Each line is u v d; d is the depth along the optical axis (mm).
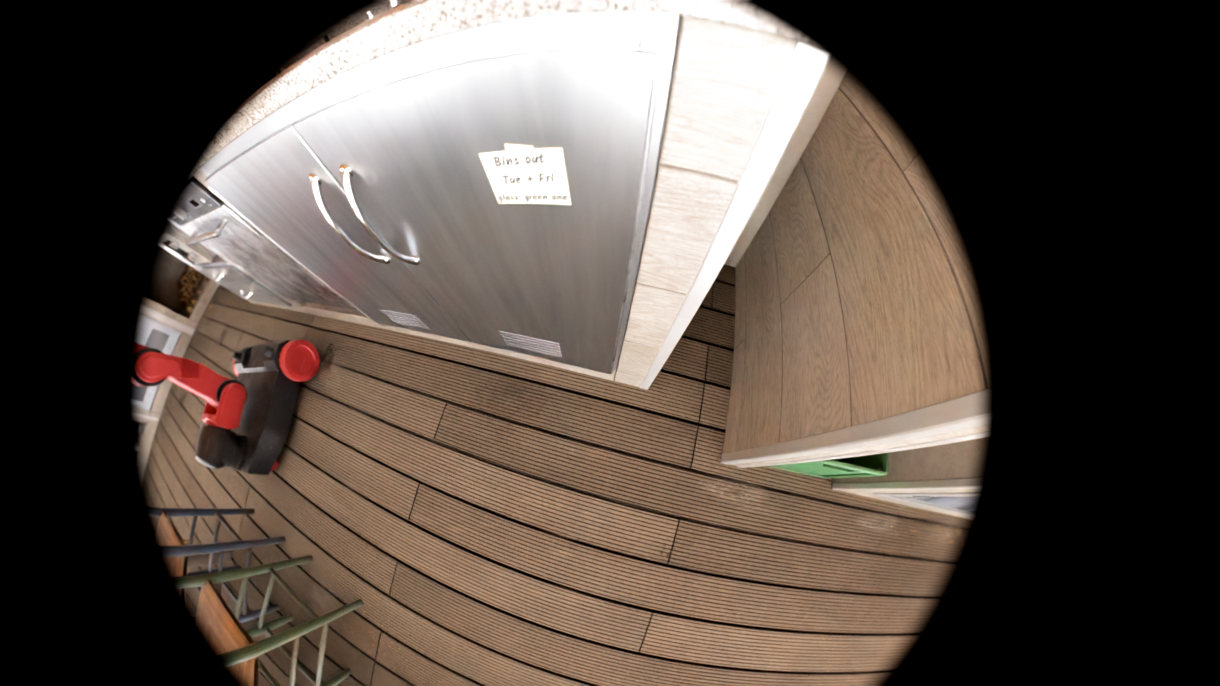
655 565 757
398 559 849
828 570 660
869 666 512
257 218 425
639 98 168
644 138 202
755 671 603
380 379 1066
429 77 173
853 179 337
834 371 395
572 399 937
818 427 414
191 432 1173
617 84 162
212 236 444
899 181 233
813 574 668
